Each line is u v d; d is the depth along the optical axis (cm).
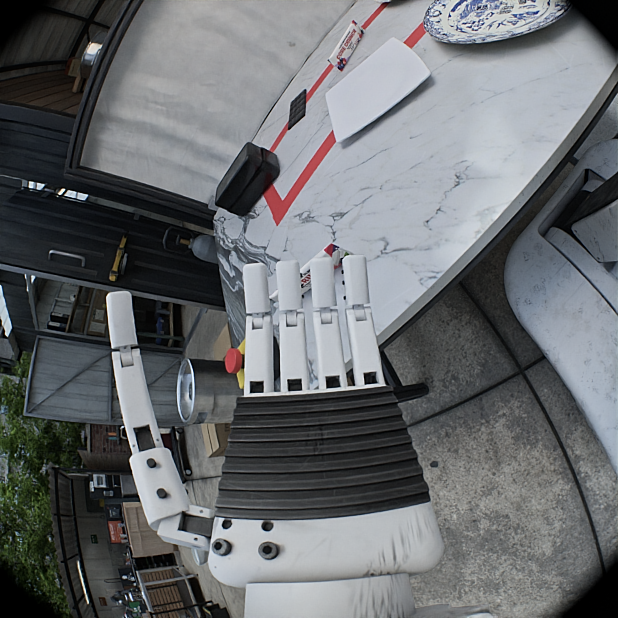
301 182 47.7
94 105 46.8
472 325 80.4
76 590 214.7
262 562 5.5
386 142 32.4
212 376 81.4
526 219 68.0
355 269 15.0
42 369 204.5
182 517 7.3
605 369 26.0
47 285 304.6
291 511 6.9
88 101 44.2
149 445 9.3
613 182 18.4
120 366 10.6
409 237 28.1
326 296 15.1
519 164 18.3
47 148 112.8
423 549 5.3
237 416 10.7
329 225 39.3
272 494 7.5
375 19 38.1
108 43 34.4
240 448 9.1
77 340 260.2
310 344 38.2
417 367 94.3
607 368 25.7
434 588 59.4
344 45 40.4
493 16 17.0
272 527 6.8
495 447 64.9
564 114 13.7
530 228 40.5
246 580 5.1
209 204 86.4
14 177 110.2
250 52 54.7
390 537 5.9
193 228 437.1
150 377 295.9
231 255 68.4
